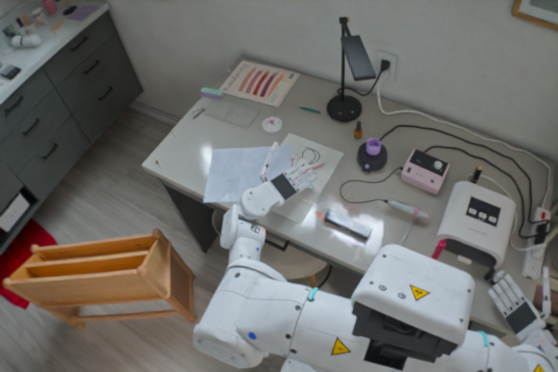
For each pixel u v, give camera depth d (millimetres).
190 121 1469
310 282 1533
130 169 2351
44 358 1670
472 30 1036
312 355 465
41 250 1516
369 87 1442
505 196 1034
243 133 1404
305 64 1524
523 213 1087
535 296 1385
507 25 957
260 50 1591
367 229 1105
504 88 1117
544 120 1107
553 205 1193
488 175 1194
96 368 1637
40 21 1828
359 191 1213
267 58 1608
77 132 2030
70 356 1675
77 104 1962
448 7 1025
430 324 344
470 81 1175
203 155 1362
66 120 1933
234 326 511
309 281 1531
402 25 1162
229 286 558
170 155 1379
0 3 1784
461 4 994
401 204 1123
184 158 1364
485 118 1248
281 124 1406
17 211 1843
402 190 1198
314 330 465
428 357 422
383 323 411
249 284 554
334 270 1849
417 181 1175
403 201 1175
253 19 1473
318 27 1347
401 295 365
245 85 1547
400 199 1180
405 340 400
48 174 1934
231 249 971
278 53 1552
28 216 1884
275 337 478
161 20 1757
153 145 2449
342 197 1203
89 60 1925
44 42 1715
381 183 1222
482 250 1039
